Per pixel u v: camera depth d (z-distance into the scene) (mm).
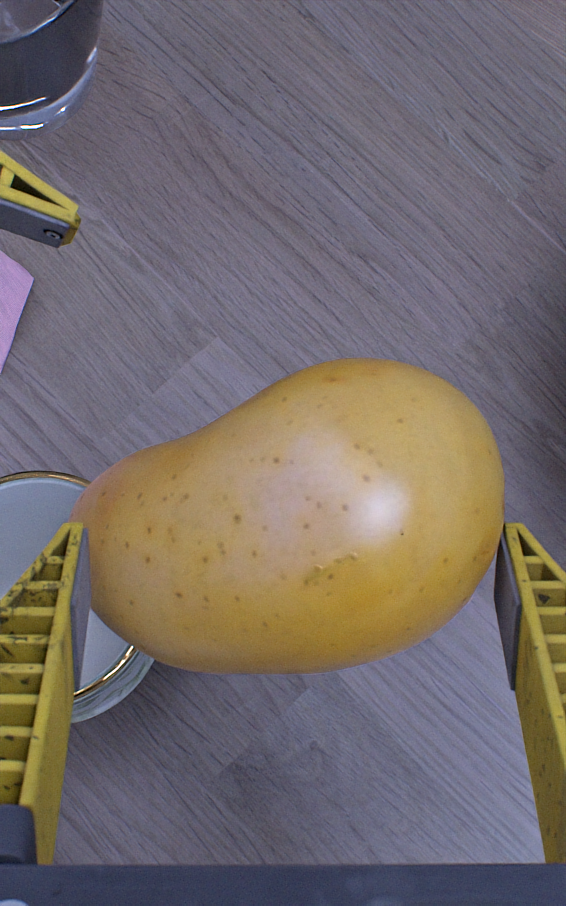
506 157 663
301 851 600
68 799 606
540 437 635
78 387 644
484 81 671
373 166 663
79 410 642
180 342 647
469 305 649
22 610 364
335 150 665
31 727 338
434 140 666
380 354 645
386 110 669
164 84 674
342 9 681
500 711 611
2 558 603
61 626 358
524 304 648
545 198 659
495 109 668
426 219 658
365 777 606
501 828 600
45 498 579
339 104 670
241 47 677
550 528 627
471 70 673
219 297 652
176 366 645
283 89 672
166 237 658
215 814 604
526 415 637
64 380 645
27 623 364
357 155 665
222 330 648
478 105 669
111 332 649
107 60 677
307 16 680
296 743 609
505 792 603
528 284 650
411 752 608
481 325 646
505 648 385
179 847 601
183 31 680
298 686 614
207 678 616
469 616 619
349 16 680
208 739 610
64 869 287
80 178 665
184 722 612
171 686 615
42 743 323
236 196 662
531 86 670
